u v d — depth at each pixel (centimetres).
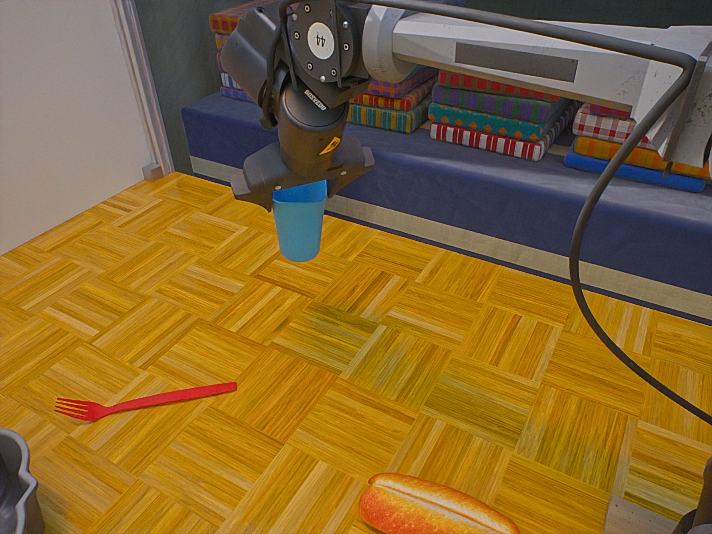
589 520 52.8
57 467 58.4
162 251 91.2
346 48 35.9
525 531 52.0
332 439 60.7
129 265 88.1
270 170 50.3
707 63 23.9
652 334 73.3
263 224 97.5
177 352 72.0
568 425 61.7
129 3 95.1
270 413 63.7
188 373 69.0
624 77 27.6
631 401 64.3
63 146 95.0
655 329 74.0
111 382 68.0
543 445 59.6
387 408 64.0
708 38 26.8
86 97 96.1
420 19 34.2
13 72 84.4
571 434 60.7
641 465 57.4
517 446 59.6
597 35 24.8
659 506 53.8
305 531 52.4
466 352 71.2
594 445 59.5
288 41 40.2
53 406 65.1
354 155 52.8
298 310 78.5
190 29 183.5
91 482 56.9
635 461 57.8
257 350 72.1
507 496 54.9
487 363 69.5
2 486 54.9
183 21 179.8
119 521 53.5
